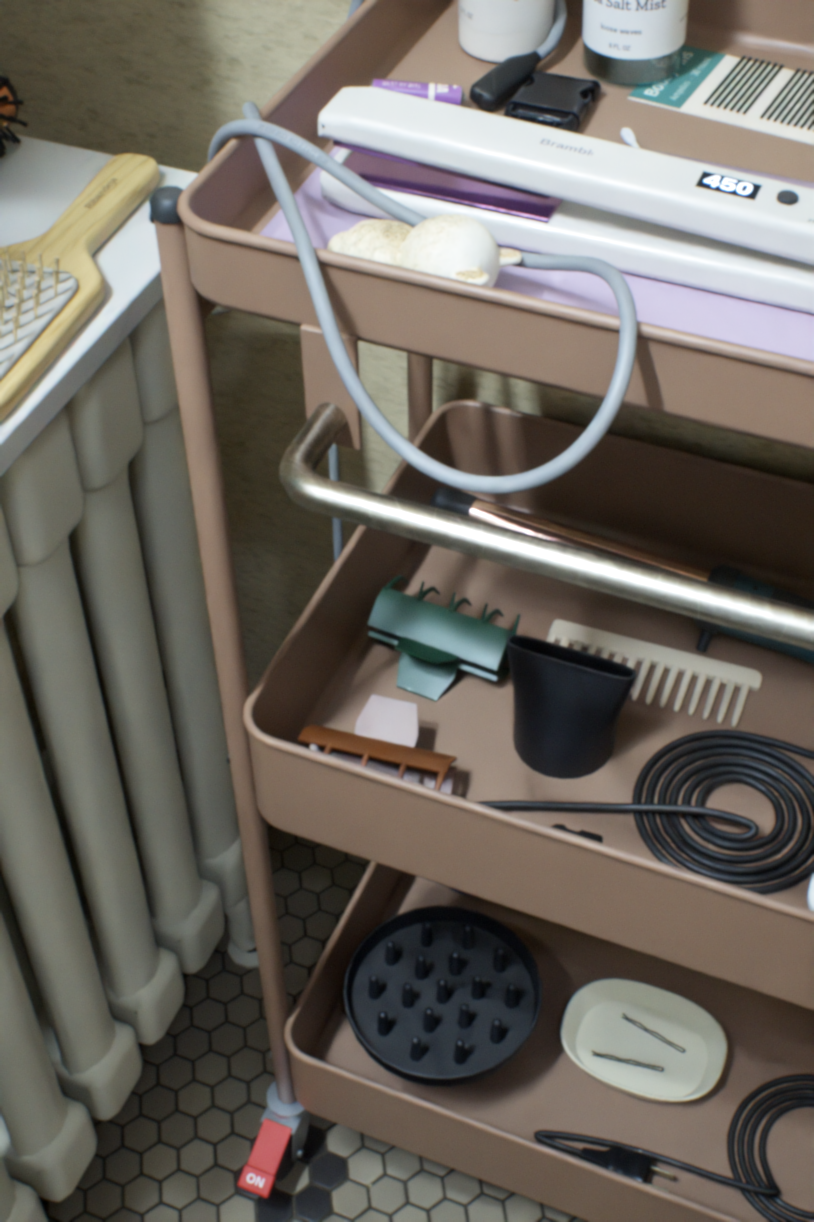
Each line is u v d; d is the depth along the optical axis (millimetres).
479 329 607
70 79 1028
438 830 837
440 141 649
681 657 978
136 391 879
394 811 841
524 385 1050
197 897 1195
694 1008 1161
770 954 796
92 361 803
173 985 1171
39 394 769
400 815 841
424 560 1045
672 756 924
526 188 648
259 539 1257
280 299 636
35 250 832
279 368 1126
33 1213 1046
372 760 917
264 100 981
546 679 895
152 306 845
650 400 598
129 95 1018
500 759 930
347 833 872
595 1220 1066
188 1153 1220
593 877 811
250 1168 1159
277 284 632
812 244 613
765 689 965
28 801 910
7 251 800
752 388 577
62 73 1027
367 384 1104
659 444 1039
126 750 1049
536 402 1056
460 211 668
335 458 979
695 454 1033
